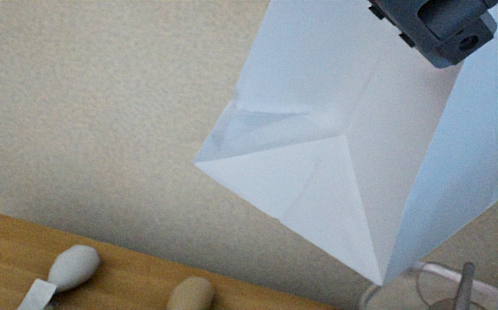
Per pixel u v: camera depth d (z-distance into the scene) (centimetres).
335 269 72.5
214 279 70.9
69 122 73.9
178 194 73.8
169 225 75.3
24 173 77.3
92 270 69.3
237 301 69.4
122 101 71.7
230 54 67.4
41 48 71.7
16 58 72.8
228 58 67.6
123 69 70.5
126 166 74.1
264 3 65.1
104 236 77.6
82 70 71.5
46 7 70.1
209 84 68.9
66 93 72.8
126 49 69.7
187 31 67.6
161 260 72.1
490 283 69.2
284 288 74.6
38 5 70.2
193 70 68.8
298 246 72.6
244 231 73.5
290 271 73.8
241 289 70.3
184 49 68.3
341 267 72.3
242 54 67.2
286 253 73.2
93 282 70.2
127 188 74.9
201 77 68.9
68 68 71.8
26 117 74.8
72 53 71.1
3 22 71.7
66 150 75.1
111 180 75.1
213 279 70.9
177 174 73.0
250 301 69.5
